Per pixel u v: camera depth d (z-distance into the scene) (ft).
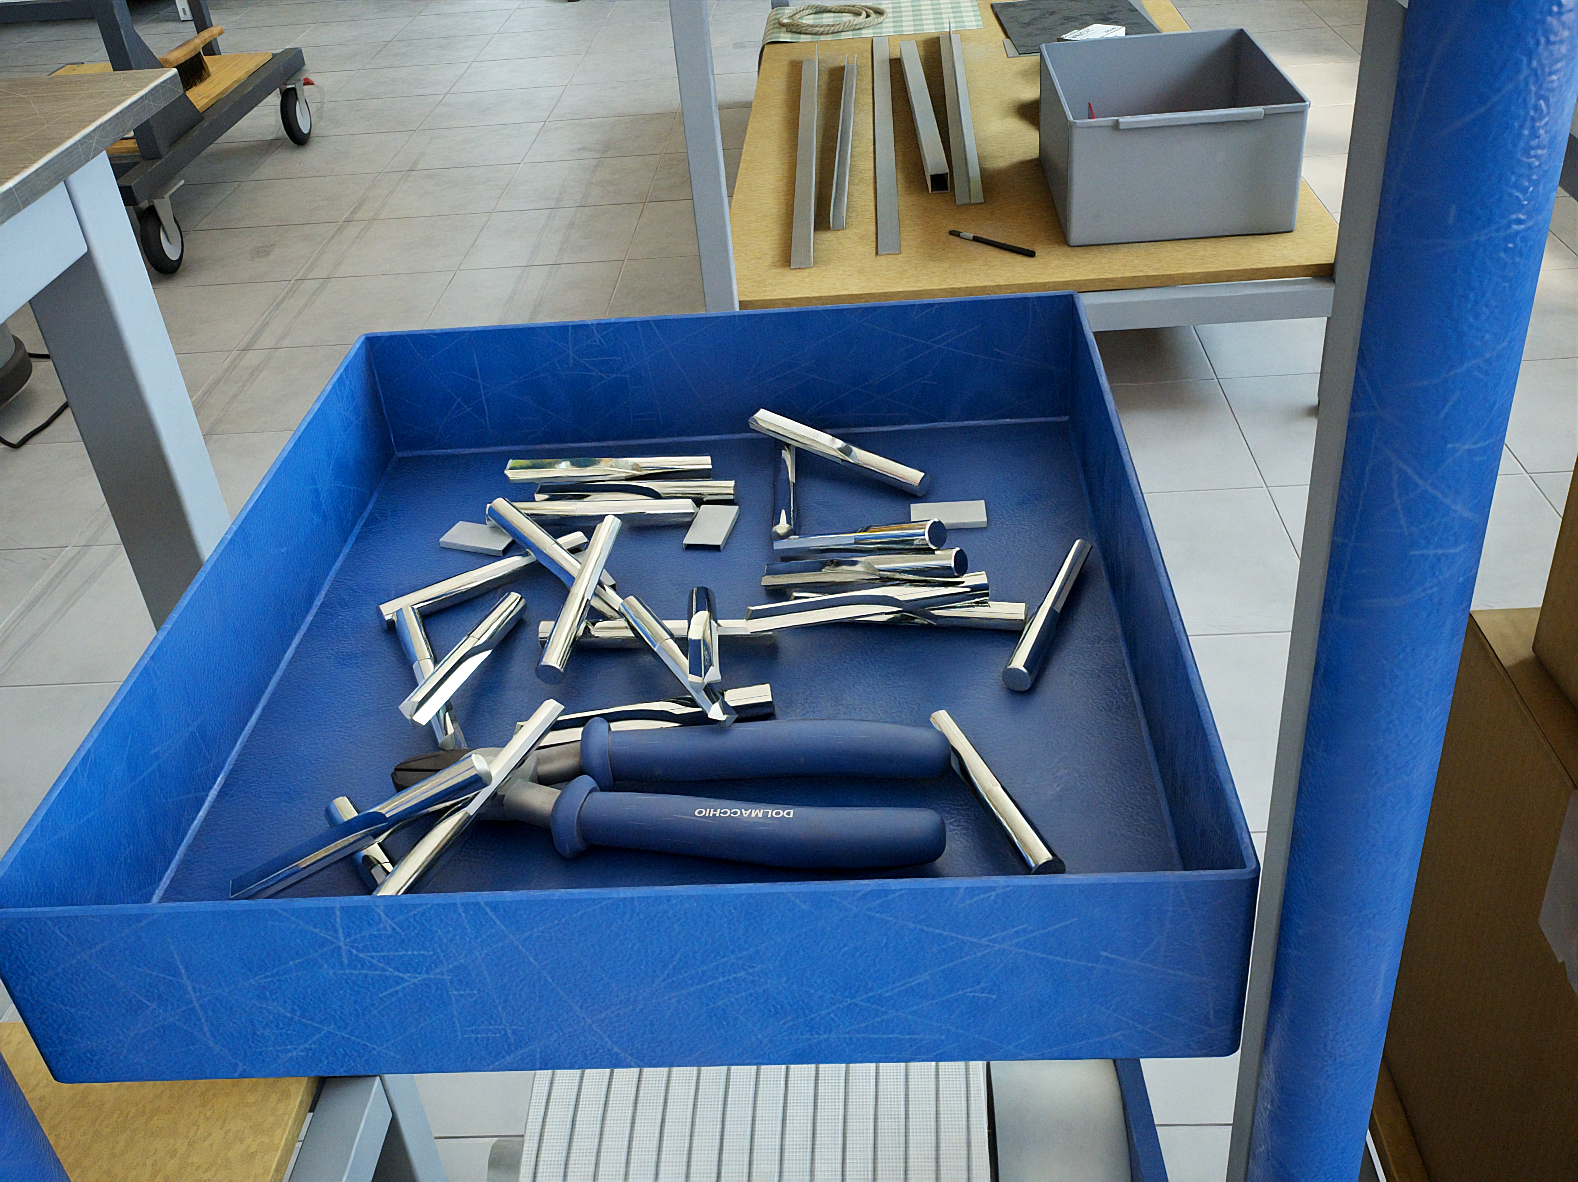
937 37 9.954
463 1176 3.677
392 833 1.358
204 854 1.451
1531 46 0.675
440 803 1.348
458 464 2.088
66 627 5.938
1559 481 5.932
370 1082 3.190
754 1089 2.053
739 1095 2.049
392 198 10.166
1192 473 6.221
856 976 1.137
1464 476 0.795
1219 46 7.412
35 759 5.233
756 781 1.473
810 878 1.355
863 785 1.455
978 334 1.990
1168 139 6.380
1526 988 2.089
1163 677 1.389
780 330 1.998
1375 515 0.823
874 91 8.973
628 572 1.815
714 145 5.977
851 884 1.088
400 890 1.302
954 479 1.939
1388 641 0.855
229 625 1.585
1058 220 6.954
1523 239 0.727
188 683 1.490
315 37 14.499
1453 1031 2.392
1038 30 9.816
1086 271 6.418
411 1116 3.371
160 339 2.386
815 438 1.969
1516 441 6.218
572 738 1.533
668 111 11.399
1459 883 2.327
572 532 1.906
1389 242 0.754
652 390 2.055
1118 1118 2.104
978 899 1.087
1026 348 1.998
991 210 7.139
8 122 2.075
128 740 1.373
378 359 2.047
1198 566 5.639
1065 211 6.681
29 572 6.325
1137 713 1.512
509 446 2.112
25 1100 1.229
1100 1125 2.099
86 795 1.301
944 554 1.592
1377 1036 1.047
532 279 8.699
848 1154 1.978
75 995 1.183
